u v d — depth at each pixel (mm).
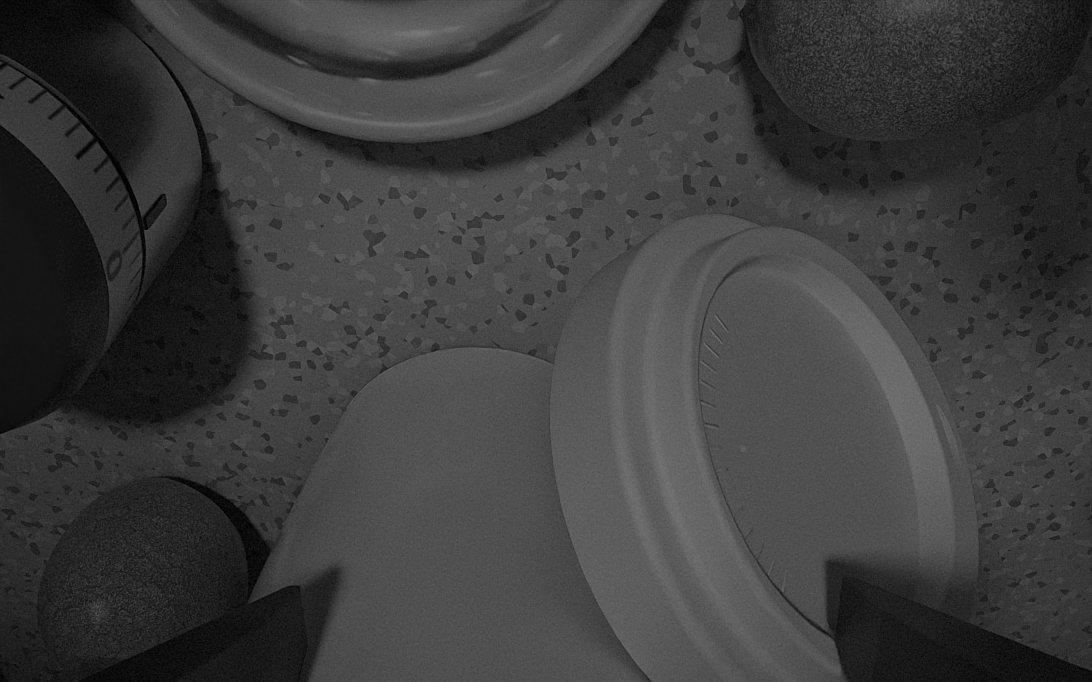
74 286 136
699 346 141
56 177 133
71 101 144
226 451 225
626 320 144
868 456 171
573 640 139
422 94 160
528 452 174
